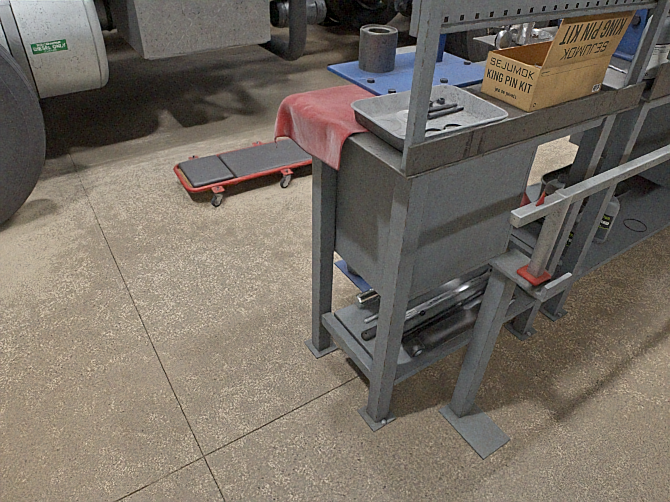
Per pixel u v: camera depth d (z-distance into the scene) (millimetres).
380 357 1309
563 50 1100
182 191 2520
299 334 1769
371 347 1486
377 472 1365
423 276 1273
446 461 1397
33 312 1803
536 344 1765
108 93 3597
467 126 994
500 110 1076
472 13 828
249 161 2580
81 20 2257
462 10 812
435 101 1184
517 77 1164
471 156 971
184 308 1852
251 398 1546
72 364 1621
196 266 2050
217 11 2614
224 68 4117
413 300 1657
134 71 4007
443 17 798
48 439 1400
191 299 1892
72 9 2227
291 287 1967
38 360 1627
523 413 1531
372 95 1219
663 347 1767
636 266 2149
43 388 1539
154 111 3343
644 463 1399
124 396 1531
